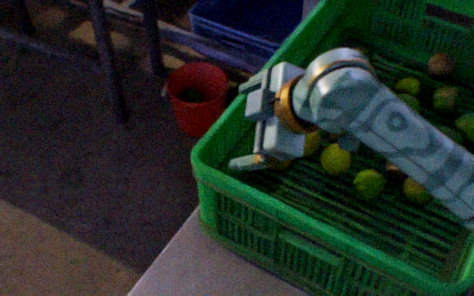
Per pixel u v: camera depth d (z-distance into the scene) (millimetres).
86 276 1773
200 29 2318
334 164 1016
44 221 1904
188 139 2123
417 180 645
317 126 698
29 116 2210
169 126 2166
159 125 2170
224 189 853
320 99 609
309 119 675
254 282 934
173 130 2153
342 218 991
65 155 2083
